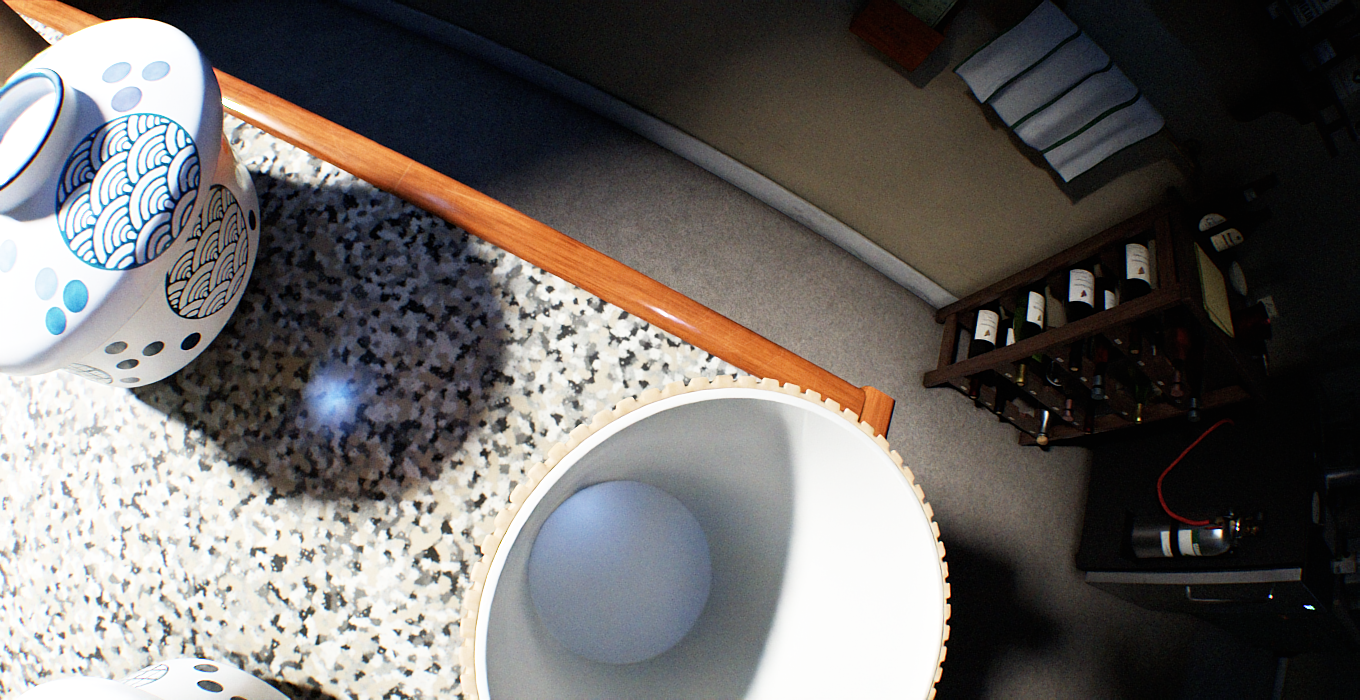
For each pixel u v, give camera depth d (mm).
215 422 166
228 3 1242
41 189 83
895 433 1492
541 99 1447
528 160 1388
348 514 174
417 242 206
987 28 825
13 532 121
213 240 136
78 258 90
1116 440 1622
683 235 1457
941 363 1520
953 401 1586
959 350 1645
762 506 162
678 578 198
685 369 224
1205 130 719
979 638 1409
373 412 185
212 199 131
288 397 177
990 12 794
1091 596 1593
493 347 204
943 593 108
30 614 116
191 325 141
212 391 168
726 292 1449
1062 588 1555
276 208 191
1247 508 1015
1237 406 1169
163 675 106
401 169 207
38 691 65
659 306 224
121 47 102
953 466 1527
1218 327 790
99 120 93
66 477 138
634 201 1442
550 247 217
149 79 104
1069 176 930
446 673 169
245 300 180
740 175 1495
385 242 202
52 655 115
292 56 1267
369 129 1284
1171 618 1735
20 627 112
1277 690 2011
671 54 1211
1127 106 731
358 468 179
